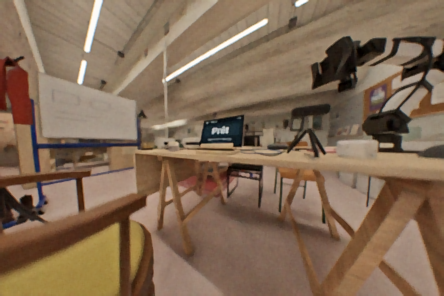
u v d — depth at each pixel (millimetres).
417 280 438
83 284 202
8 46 812
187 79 2275
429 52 241
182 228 620
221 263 563
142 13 1049
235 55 1651
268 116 3350
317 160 224
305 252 412
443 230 175
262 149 563
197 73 2084
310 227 787
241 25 1198
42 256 94
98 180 1918
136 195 211
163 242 692
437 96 848
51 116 1054
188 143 805
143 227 417
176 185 668
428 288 410
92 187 1593
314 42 1097
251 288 454
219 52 1586
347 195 1231
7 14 606
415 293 273
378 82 1344
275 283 468
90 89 1317
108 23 1119
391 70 1203
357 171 182
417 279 442
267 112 3126
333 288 267
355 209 967
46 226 109
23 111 693
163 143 892
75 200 1203
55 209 1020
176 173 1116
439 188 159
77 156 3889
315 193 1319
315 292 303
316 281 318
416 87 264
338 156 276
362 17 891
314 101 2481
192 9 762
